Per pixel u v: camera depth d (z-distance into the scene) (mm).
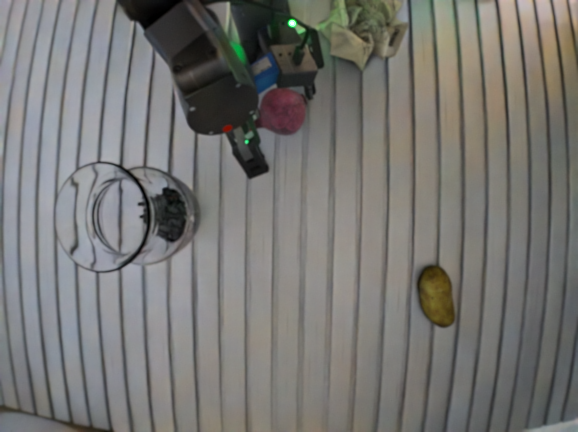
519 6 545
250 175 384
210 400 545
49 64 553
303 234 557
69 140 545
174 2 206
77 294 552
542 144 545
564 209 545
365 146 545
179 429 545
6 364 545
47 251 545
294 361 545
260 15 379
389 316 545
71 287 545
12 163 545
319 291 545
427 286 502
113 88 545
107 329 545
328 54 545
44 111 557
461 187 557
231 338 545
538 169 545
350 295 545
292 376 545
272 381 557
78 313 552
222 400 557
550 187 550
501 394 545
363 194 545
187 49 211
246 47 423
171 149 557
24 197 545
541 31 545
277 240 557
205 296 545
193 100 223
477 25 557
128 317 545
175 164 545
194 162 550
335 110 547
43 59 545
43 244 545
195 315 557
